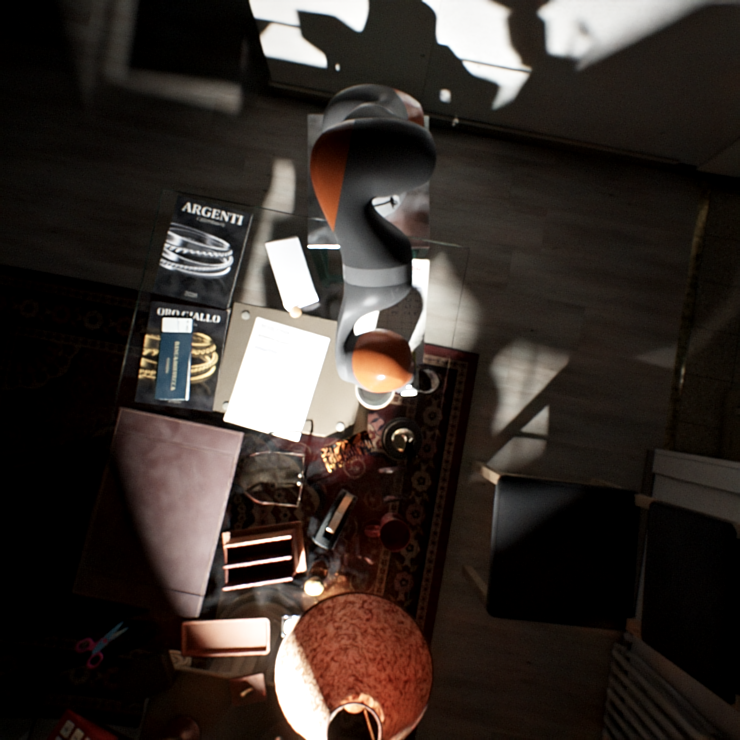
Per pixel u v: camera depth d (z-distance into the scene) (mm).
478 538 2338
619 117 2160
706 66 1808
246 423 1588
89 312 2348
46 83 2420
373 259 1047
